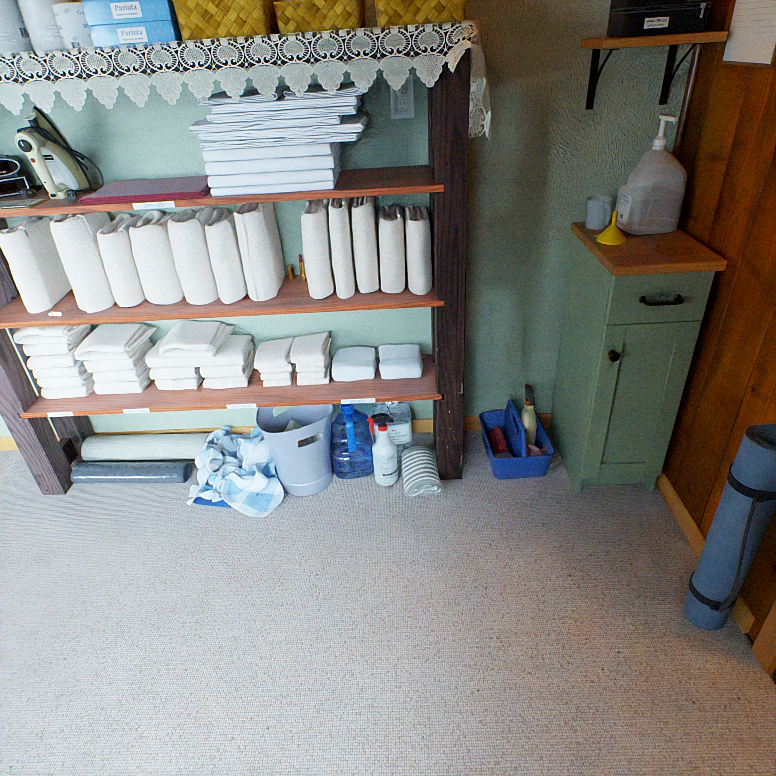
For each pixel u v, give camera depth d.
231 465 2.065
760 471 1.197
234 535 1.882
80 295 1.726
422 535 1.834
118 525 1.954
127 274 1.719
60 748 1.333
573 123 1.692
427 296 1.709
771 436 1.217
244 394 1.932
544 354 2.122
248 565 1.770
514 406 2.080
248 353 2.020
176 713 1.388
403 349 2.029
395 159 1.750
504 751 1.272
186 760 1.295
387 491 2.020
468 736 1.303
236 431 2.310
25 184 1.692
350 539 1.837
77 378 1.936
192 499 1.985
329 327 2.067
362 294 1.753
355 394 1.891
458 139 1.432
